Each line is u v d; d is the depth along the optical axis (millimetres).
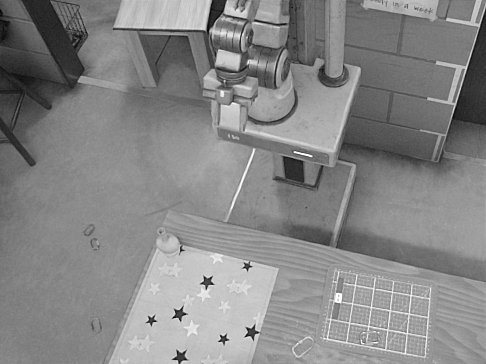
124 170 2711
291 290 1637
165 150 2772
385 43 2191
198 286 1641
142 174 2700
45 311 2350
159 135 2818
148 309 1605
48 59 2837
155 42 3147
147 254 2485
